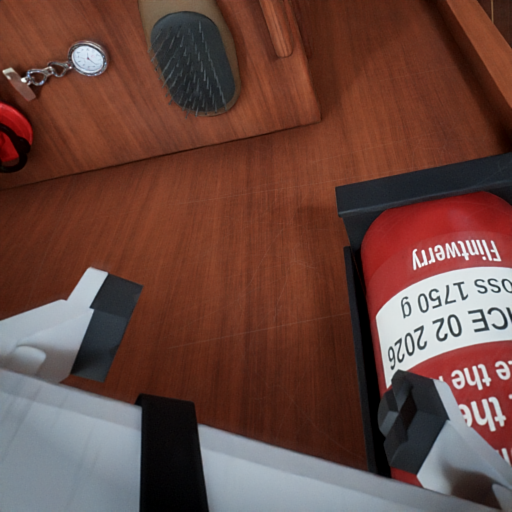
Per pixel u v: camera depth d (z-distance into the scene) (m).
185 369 0.308
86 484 0.070
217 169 0.450
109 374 0.317
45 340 0.104
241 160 0.452
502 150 0.390
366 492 0.088
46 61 0.417
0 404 0.076
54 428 0.076
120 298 0.122
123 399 0.303
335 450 0.256
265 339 0.312
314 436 0.263
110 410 0.083
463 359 0.182
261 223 0.388
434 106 0.450
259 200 0.408
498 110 0.411
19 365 0.092
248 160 0.450
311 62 0.557
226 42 0.399
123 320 0.117
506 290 0.200
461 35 0.488
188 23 0.380
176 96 0.416
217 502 0.075
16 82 0.418
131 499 0.071
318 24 0.624
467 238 0.220
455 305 0.198
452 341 0.188
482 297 0.198
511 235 0.228
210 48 0.393
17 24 0.397
